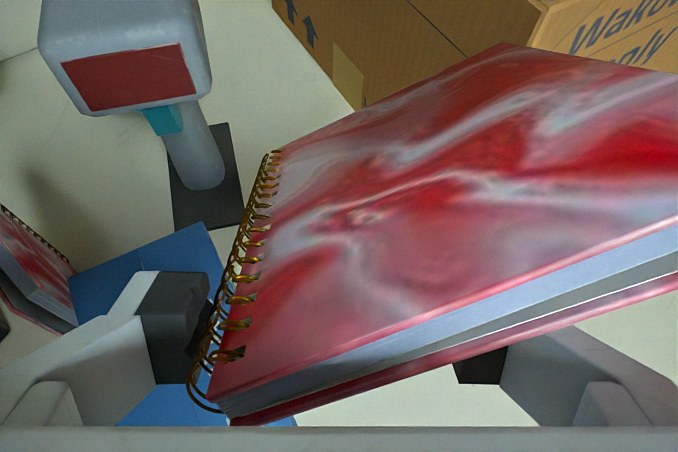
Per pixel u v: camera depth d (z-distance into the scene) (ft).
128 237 1.167
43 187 1.238
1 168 1.267
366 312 0.247
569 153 0.294
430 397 0.988
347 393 0.247
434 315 0.227
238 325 0.301
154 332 0.284
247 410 0.259
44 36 0.609
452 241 0.269
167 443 0.168
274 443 0.168
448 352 0.241
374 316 0.241
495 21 0.741
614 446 0.167
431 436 0.171
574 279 0.228
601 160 0.271
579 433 0.173
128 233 1.173
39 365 0.234
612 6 0.740
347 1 1.120
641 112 0.298
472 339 0.242
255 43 1.513
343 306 0.262
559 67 0.438
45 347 0.248
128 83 0.675
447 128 0.432
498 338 0.236
